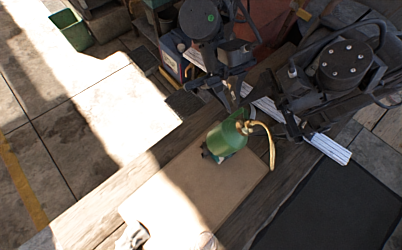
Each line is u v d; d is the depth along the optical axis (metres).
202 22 0.281
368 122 1.795
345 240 1.369
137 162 0.678
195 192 0.640
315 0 1.160
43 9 2.259
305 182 1.531
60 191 1.422
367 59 0.249
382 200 1.500
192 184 0.651
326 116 0.590
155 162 0.681
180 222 0.600
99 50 2.030
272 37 1.007
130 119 1.701
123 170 0.664
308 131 0.694
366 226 1.415
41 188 1.426
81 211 0.603
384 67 0.274
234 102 0.408
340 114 0.559
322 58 0.276
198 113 0.773
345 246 1.353
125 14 1.985
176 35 1.558
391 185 1.554
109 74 1.901
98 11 1.883
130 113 1.727
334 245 1.352
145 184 0.644
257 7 0.855
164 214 0.607
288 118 0.357
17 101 1.727
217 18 0.276
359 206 1.472
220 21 0.312
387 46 0.286
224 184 0.656
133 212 0.606
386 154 1.668
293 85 0.276
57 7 2.191
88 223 0.590
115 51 2.034
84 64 1.941
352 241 1.368
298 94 0.302
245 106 0.797
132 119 1.702
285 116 0.361
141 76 1.908
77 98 1.768
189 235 0.586
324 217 1.427
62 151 1.551
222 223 0.604
